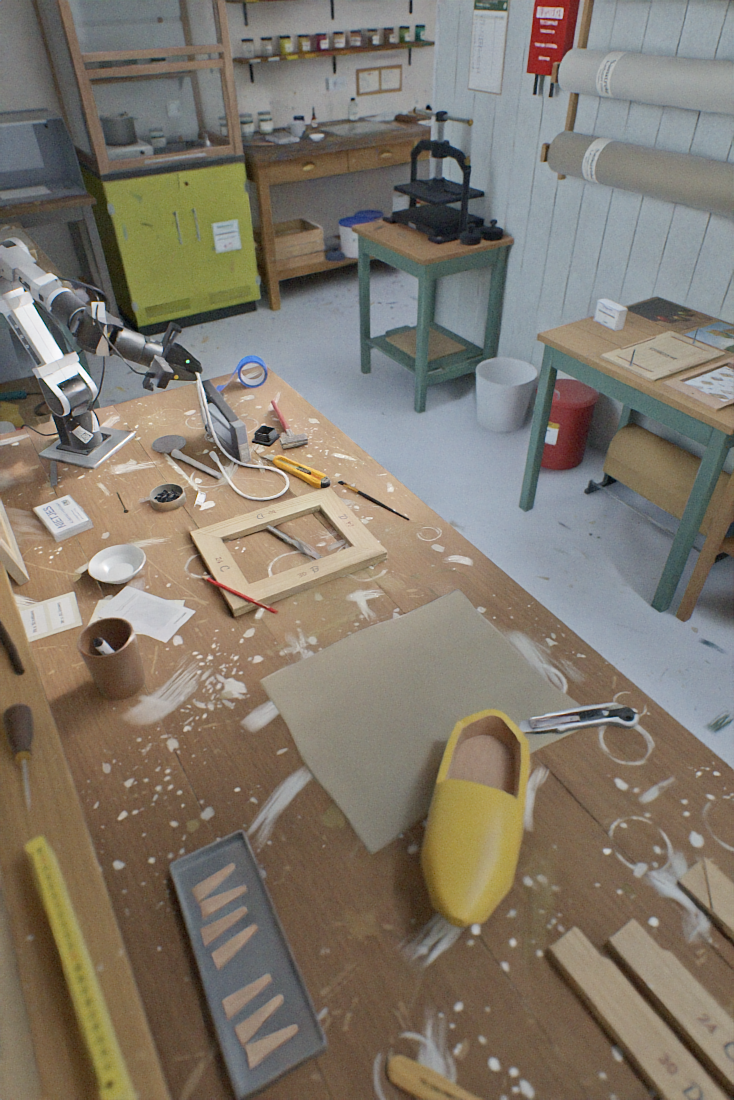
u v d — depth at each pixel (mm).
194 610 1194
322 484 1453
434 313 3810
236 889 826
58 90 3781
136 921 809
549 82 2706
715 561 2544
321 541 1328
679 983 733
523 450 3170
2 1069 479
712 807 899
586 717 990
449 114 3228
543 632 1135
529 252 3093
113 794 932
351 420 3417
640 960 750
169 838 883
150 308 4104
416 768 949
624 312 2334
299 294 4731
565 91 2658
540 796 914
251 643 1132
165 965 773
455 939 785
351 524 1337
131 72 3463
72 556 1312
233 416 1505
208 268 4151
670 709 2068
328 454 1563
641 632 2304
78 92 3422
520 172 2981
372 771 946
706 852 855
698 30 2183
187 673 1088
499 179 3098
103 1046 532
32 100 3788
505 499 2887
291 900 822
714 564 2550
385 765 953
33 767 755
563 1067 696
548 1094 680
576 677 1063
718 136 2235
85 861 675
